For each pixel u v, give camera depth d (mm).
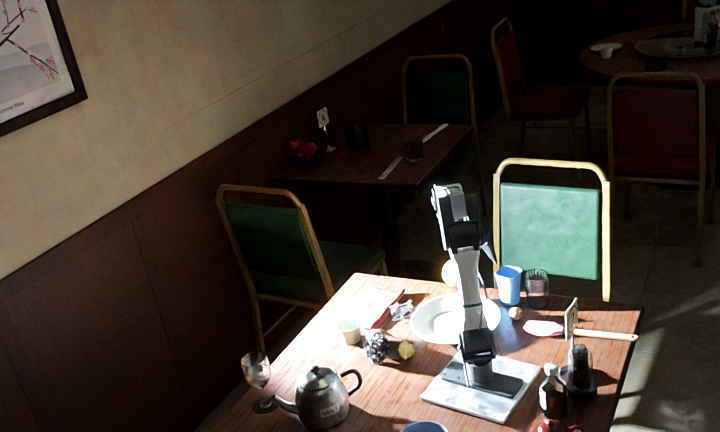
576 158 4559
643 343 3136
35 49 2279
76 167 2462
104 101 2545
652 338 3157
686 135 3360
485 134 5626
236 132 3184
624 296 3463
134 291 2722
